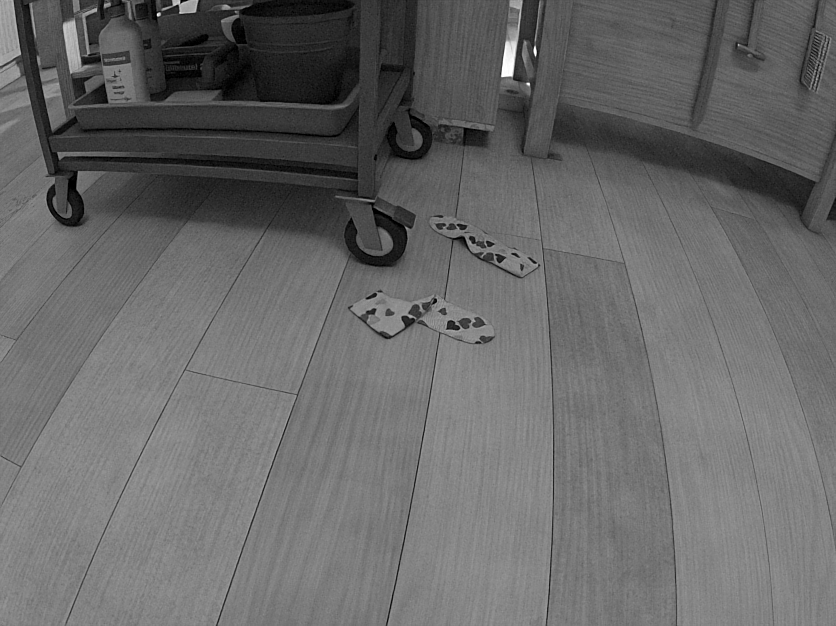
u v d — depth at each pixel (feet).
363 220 2.591
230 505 1.760
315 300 2.591
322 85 2.685
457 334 2.429
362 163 2.354
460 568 1.606
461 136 3.913
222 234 2.994
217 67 3.050
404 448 1.978
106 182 3.507
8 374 2.120
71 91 4.176
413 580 1.575
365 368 2.277
